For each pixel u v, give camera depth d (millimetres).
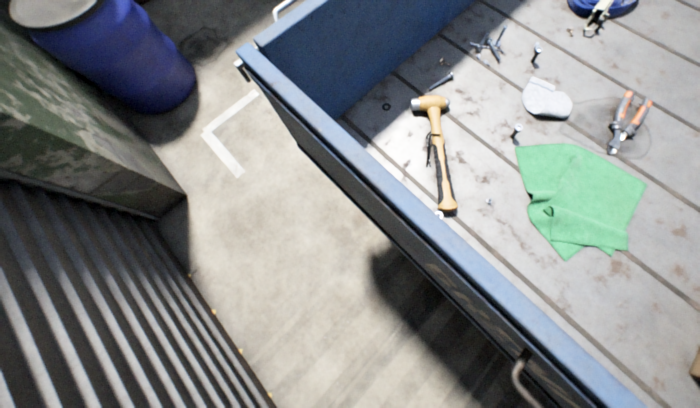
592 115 859
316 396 1231
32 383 652
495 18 1016
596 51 946
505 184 790
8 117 875
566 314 667
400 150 841
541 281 696
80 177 1126
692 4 1004
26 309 753
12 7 1295
